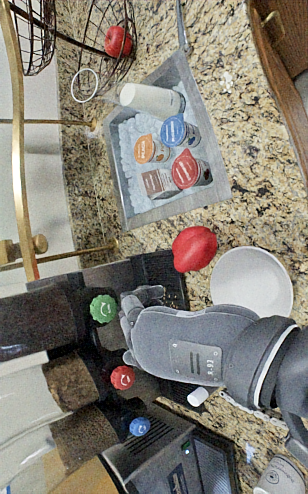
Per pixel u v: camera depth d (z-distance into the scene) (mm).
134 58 476
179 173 437
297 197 293
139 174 490
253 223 363
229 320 139
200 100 377
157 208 534
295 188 293
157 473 439
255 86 289
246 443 429
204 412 536
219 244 425
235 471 447
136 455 454
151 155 489
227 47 301
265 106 289
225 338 136
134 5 441
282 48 634
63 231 706
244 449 436
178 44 373
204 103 375
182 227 490
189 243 395
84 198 729
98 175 724
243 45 281
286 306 297
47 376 375
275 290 340
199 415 554
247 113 317
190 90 386
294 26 568
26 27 629
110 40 441
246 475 444
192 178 416
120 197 643
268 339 109
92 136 718
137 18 442
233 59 300
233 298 392
